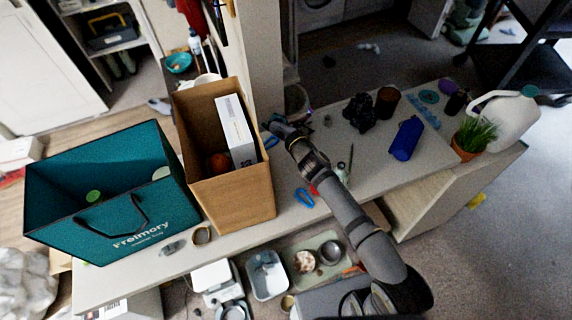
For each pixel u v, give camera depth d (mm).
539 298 1573
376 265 539
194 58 1606
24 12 1776
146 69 2836
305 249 1785
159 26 2110
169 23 2119
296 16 2106
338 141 1089
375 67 2665
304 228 1832
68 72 2153
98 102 2432
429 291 515
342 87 2545
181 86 1423
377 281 543
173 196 763
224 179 668
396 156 1021
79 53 2579
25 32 1857
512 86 2179
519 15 1899
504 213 1843
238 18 759
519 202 1878
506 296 1587
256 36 809
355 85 2550
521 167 2017
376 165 1023
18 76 2045
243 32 785
